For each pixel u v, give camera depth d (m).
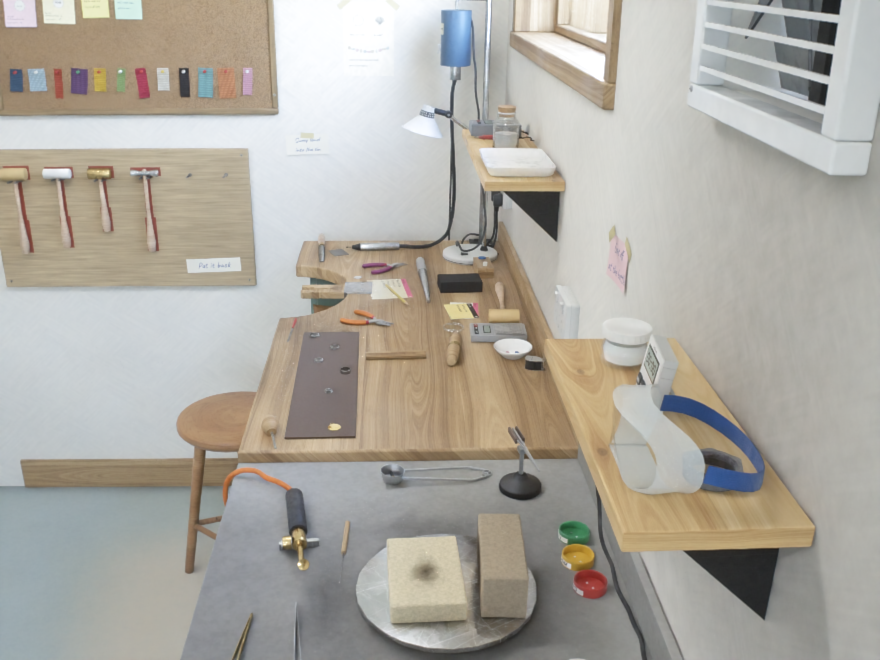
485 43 2.523
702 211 0.995
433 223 2.855
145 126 2.693
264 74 2.643
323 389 1.800
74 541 2.848
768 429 0.821
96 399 3.029
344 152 2.755
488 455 1.601
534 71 2.157
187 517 2.987
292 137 2.728
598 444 0.844
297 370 1.881
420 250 2.689
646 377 0.912
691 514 0.737
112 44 2.587
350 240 2.863
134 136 2.703
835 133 0.630
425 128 2.439
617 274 1.370
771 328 0.814
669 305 1.118
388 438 1.627
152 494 3.112
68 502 3.053
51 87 2.624
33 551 2.793
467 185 2.814
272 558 1.326
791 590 0.772
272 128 2.716
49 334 2.931
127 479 3.139
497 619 1.176
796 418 0.763
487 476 1.543
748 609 0.867
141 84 2.633
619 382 0.970
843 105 0.622
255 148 2.736
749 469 0.805
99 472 3.123
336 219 2.834
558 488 1.516
